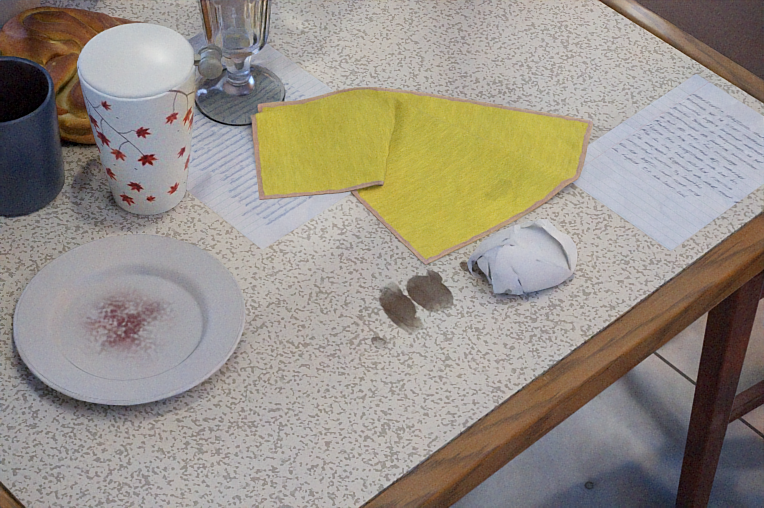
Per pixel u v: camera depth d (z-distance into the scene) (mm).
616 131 1576
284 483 1316
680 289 1449
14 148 1445
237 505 1302
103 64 1413
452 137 1557
